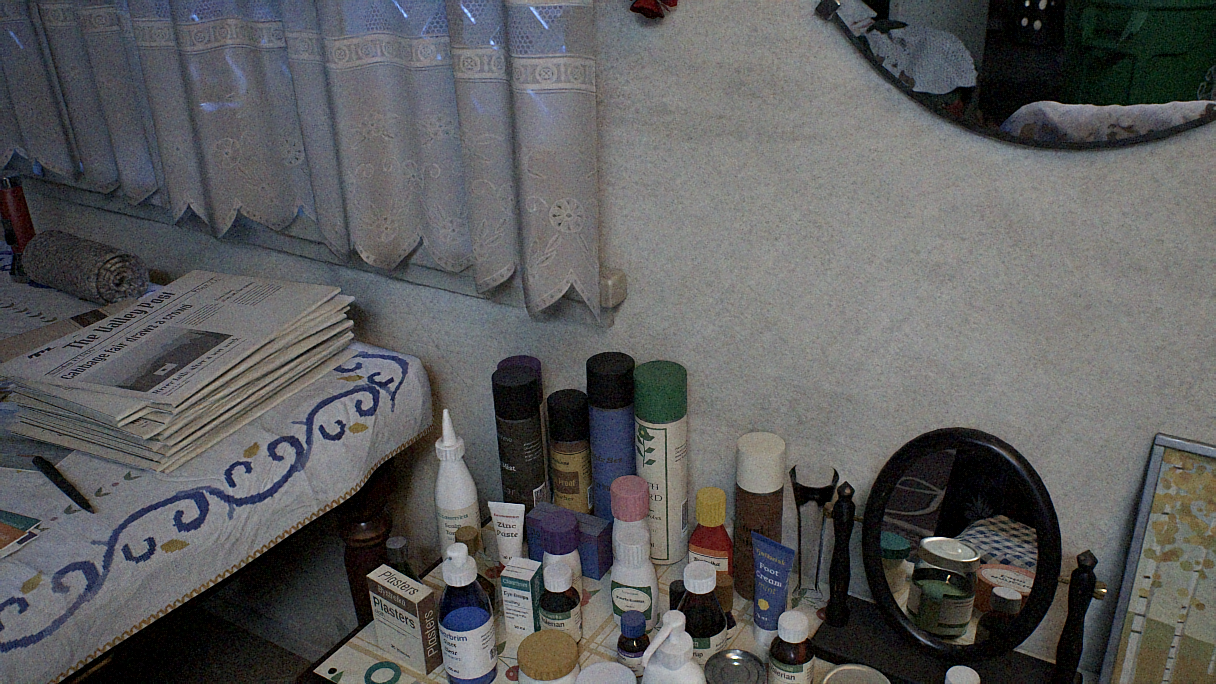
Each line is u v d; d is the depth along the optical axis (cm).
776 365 117.0
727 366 120.6
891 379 110.2
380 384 122.9
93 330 119.4
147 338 117.1
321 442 114.9
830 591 112.3
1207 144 86.5
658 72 110.5
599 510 128.2
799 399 117.2
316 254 148.5
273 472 110.2
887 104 99.1
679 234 117.0
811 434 118.2
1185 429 96.4
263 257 157.3
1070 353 99.2
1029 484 96.4
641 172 116.4
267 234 152.4
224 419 111.5
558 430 127.4
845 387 113.5
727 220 113.1
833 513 108.4
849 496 106.4
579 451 128.7
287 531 111.7
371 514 132.2
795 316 113.3
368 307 149.2
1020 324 100.7
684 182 114.0
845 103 101.2
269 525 109.7
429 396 130.8
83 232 180.4
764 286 113.9
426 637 109.9
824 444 117.8
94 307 144.7
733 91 106.8
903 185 101.4
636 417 119.2
